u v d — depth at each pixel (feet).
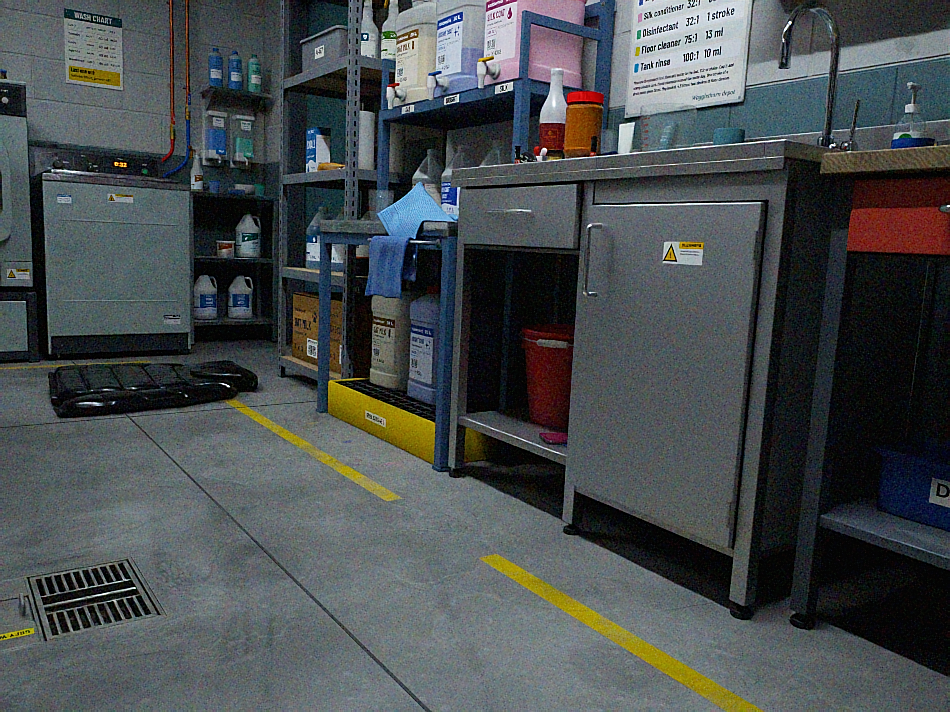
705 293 4.862
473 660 4.212
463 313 7.219
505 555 5.651
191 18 15.372
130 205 12.991
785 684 4.119
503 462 8.052
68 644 4.182
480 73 7.785
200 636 4.328
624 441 5.495
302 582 5.059
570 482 6.060
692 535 5.119
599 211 5.592
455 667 4.134
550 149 6.989
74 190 12.486
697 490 4.985
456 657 4.234
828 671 4.269
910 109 5.408
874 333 5.225
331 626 4.507
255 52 16.174
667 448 5.174
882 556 5.864
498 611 4.786
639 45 7.804
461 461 7.457
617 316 5.494
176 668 4.002
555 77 6.967
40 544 5.463
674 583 5.309
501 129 9.494
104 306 12.988
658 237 5.152
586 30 7.923
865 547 6.140
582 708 3.820
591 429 5.766
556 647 4.389
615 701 3.892
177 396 9.763
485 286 10.203
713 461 4.872
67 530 5.734
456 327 7.274
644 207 5.240
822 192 4.644
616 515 6.610
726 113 7.033
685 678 4.129
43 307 12.916
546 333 6.899
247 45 16.061
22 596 4.546
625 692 3.975
